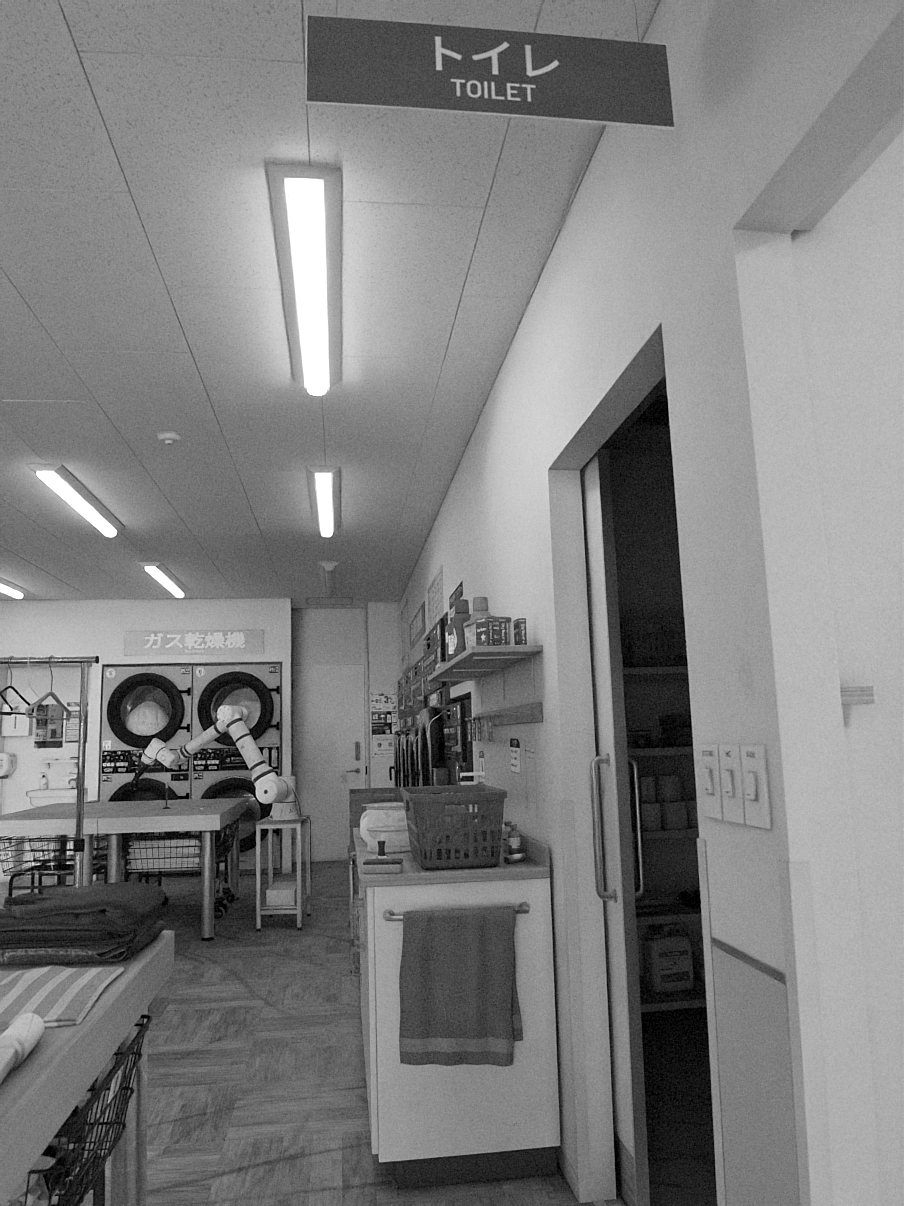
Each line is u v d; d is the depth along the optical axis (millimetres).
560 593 2401
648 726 3912
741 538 1268
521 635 2582
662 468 4133
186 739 7827
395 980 2316
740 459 1268
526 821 2768
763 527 1207
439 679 3611
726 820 1308
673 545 4074
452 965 2275
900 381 1335
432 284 2560
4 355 2920
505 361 3059
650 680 3949
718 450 1342
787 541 1208
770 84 1153
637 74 1399
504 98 1357
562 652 2374
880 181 1395
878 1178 1078
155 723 7938
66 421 3548
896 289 1363
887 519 1291
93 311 2647
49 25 1558
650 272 1625
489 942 2301
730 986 1300
